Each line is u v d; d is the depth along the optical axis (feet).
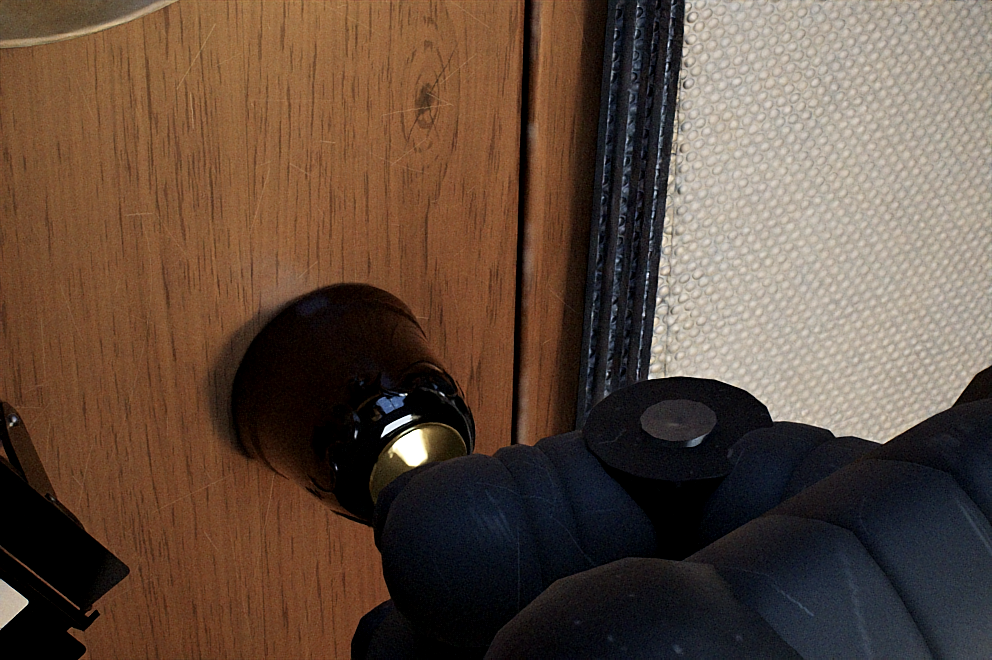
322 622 2.782
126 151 2.341
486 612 0.533
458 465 0.549
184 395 2.519
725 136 2.552
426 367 2.479
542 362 2.778
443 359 2.693
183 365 2.500
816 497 0.418
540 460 0.546
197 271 2.454
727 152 2.565
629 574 0.398
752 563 0.400
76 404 2.450
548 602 0.400
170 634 2.665
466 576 0.530
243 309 2.508
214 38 2.335
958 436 0.418
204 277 2.462
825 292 2.754
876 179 2.712
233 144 2.405
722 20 2.472
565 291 2.745
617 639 0.382
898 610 0.395
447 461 0.557
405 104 2.498
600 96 2.637
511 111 2.578
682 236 2.586
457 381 2.720
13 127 2.262
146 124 2.339
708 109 2.520
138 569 2.596
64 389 2.433
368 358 2.465
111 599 2.595
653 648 0.379
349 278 2.566
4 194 2.290
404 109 2.500
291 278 2.523
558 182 2.662
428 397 2.446
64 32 2.132
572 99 2.617
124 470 2.523
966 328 2.923
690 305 2.643
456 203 2.597
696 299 2.644
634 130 2.604
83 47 2.262
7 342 2.370
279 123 2.423
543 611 0.397
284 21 2.370
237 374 2.542
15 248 2.325
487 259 2.659
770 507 0.528
